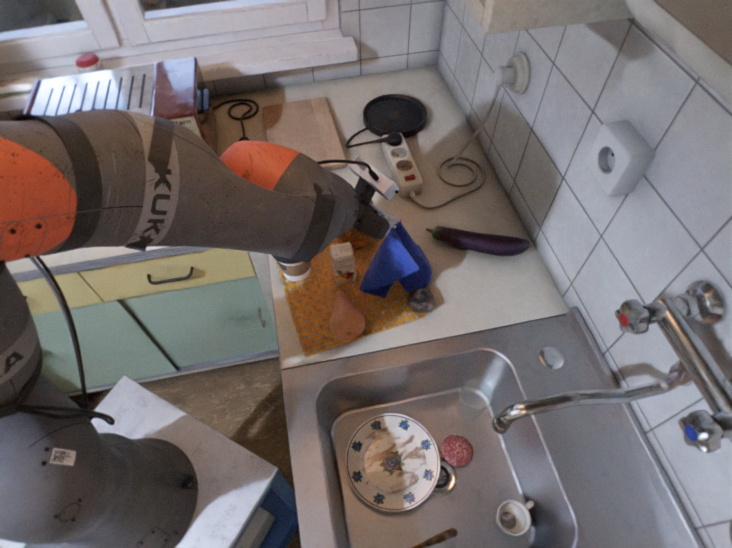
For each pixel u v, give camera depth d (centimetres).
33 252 36.6
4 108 123.1
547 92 89.3
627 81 67.8
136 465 72.4
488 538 86.1
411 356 90.4
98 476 57.8
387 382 94.1
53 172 34.7
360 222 73.2
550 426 82.0
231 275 124.7
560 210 92.4
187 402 173.9
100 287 117.9
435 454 93.1
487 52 111.4
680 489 71.5
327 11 132.7
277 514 131.6
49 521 52.9
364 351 91.3
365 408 100.8
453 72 135.5
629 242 73.9
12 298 44.2
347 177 119.3
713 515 65.5
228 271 123.1
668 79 60.4
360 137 128.3
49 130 35.7
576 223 87.7
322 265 103.4
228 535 84.5
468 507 89.2
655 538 71.4
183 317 143.6
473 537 86.2
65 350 142.7
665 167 63.7
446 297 97.9
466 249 105.1
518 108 101.6
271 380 178.2
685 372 56.4
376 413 100.3
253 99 139.7
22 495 50.7
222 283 133.6
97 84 110.2
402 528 87.4
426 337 92.7
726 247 56.3
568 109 83.6
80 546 70.9
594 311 86.8
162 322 143.5
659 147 64.2
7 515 50.2
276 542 127.5
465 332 93.1
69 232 37.9
